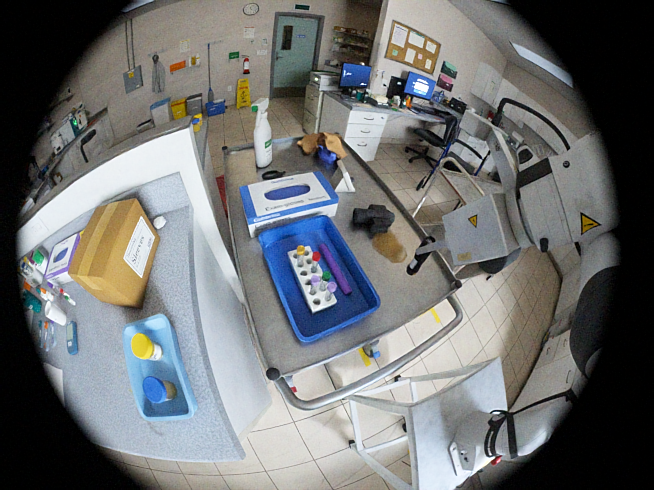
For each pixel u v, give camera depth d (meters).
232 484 0.471
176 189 0.442
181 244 0.418
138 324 0.254
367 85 1.903
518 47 0.807
